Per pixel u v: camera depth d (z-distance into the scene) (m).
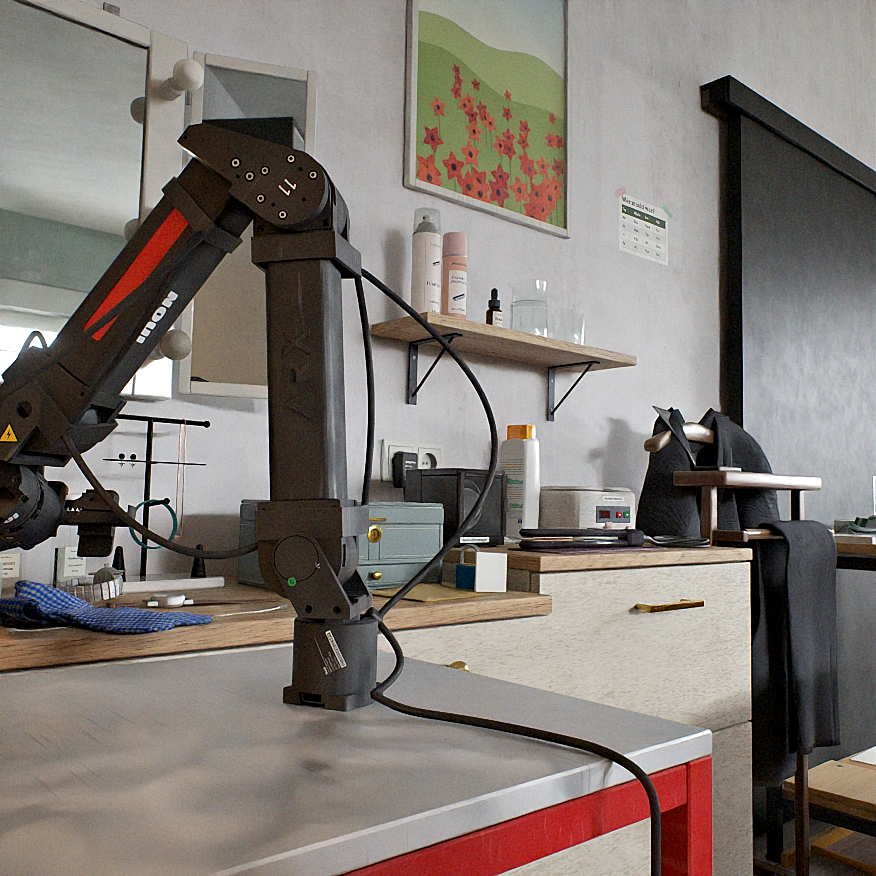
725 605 1.548
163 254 0.633
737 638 1.570
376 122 1.609
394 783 0.436
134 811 0.389
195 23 1.371
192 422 1.235
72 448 0.610
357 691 0.594
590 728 0.552
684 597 1.462
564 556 1.255
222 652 0.849
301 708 0.588
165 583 1.118
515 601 1.122
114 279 0.634
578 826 0.466
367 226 1.583
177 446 1.317
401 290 1.630
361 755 0.482
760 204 2.438
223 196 0.630
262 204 0.609
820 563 1.830
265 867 0.340
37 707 0.575
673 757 0.525
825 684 1.813
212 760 0.467
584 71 2.039
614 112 2.111
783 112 2.516
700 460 2.105
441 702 0.615
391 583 1.206
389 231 1.617
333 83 1.547
